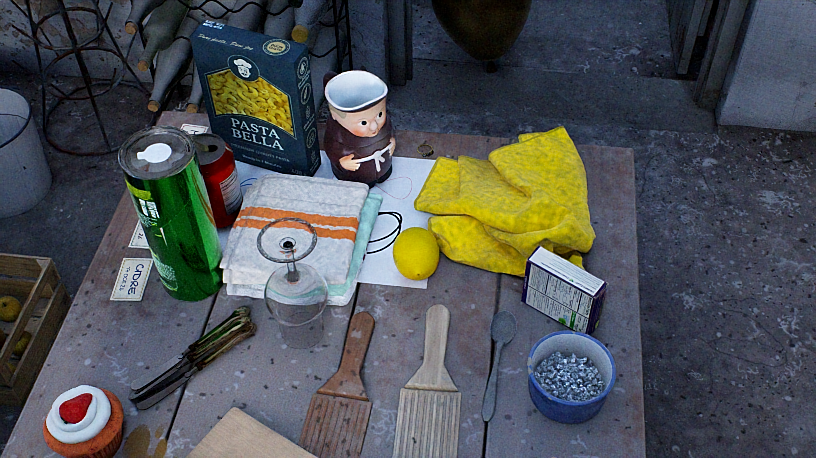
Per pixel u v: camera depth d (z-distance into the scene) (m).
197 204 0.951
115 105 2.573
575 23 2.796
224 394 0.967
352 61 2.483
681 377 1.961
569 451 0.918
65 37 2.556
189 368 0.992
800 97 2.376
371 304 1.042
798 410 1.905
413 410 0.944
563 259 0.987
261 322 1.028
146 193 0.912
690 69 2.640
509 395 0.961
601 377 0.960
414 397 0.954
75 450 0.872
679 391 1.938
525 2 2.460
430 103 2.558
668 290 2.116
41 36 2.565
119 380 0.980
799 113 2.415
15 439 0.935
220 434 0.930
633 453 0.915
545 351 0.965
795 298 2.097
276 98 1.083
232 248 1.048
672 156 2.406
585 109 2.537
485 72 2.645
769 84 2.359
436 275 1.068
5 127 2.360
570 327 1.011
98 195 2.342
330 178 1.175
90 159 2.429
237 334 1.006
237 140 1.168
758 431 1.874
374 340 1.009
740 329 2.042
